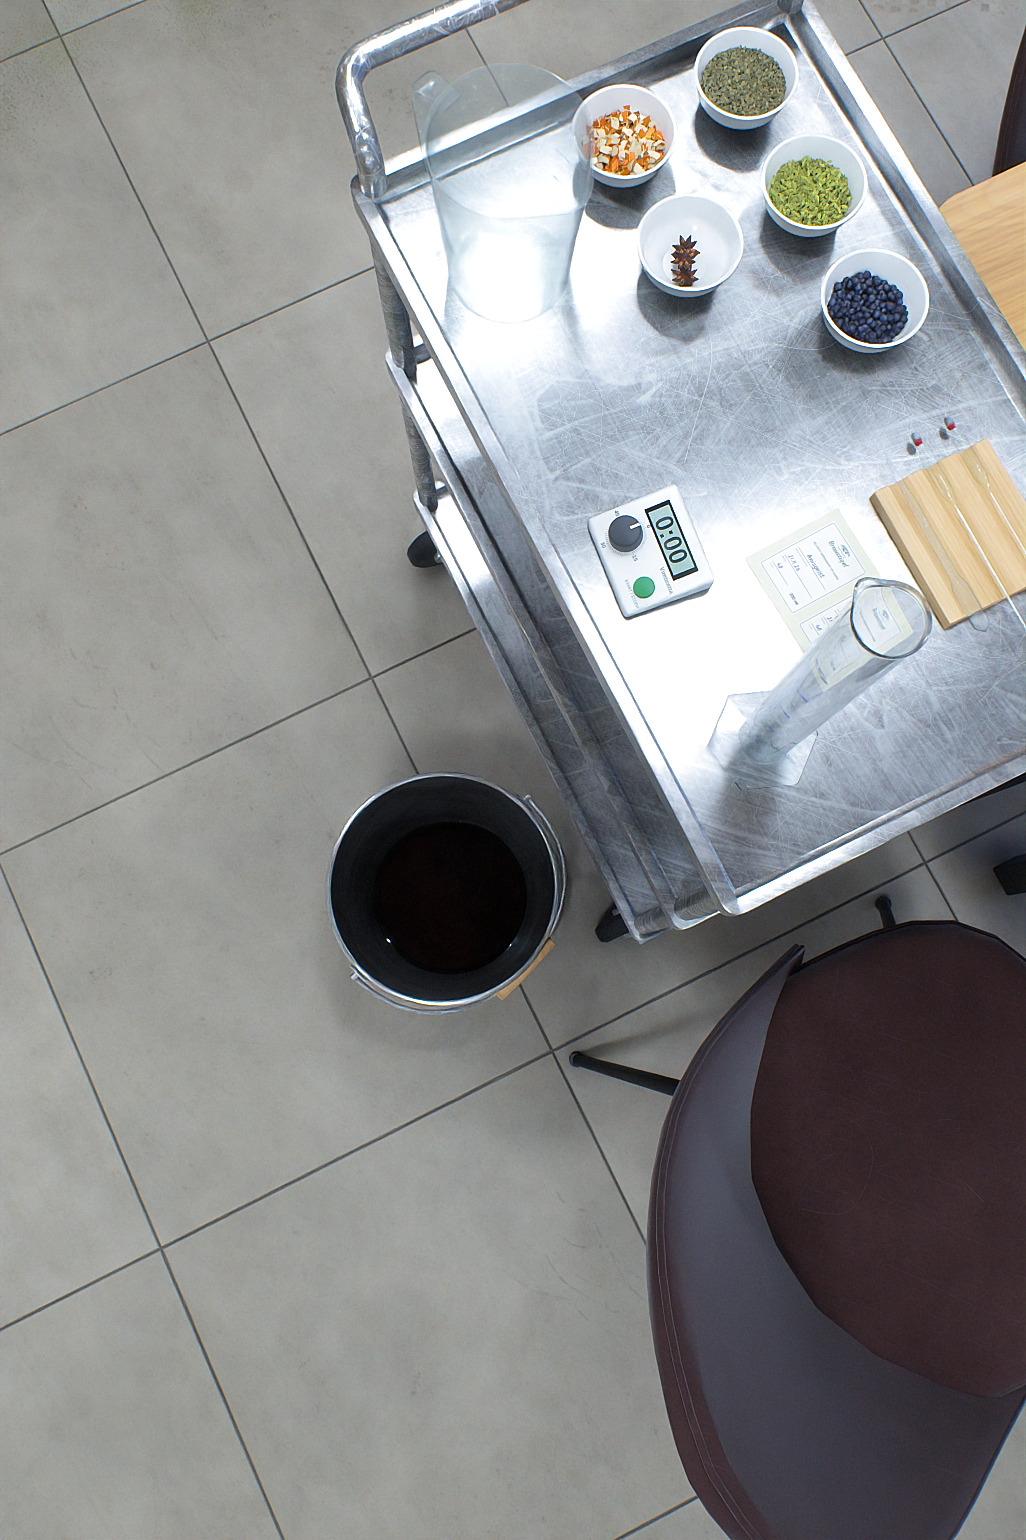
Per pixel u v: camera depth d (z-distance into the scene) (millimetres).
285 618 1829
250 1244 1679
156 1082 1716
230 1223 1684
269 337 1907
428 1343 1656
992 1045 1254
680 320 1000
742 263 1008
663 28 1996
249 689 1811
